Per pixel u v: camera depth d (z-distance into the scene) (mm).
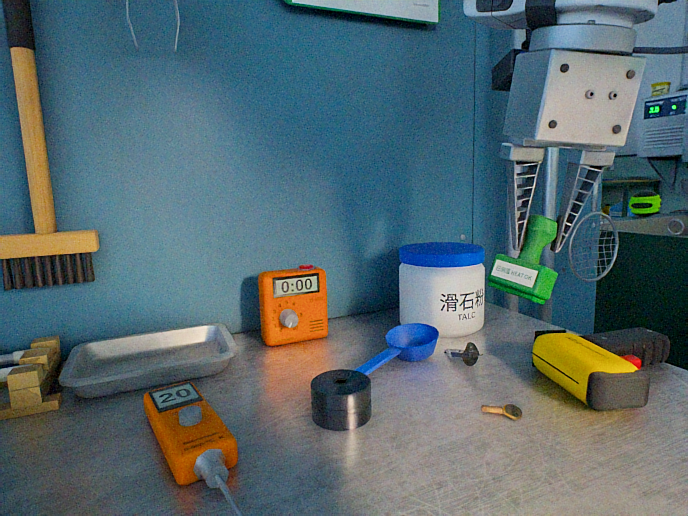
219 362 450
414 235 678
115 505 275
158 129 517
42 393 392
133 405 401
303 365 478
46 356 419
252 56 549
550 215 724
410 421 361
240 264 575
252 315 591
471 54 678
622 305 1132
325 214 614
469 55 677
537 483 284
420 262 543
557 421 355
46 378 409
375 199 643
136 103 504
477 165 709
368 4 579
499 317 623
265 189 576
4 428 368
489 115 706
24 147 439
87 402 409
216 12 526
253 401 402
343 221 627
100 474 305
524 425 351
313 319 548
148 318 538
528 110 337
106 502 278
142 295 532
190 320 559
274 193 582
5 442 347
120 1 485
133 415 383
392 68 627
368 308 661
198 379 451
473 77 685
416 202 672
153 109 512
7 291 477
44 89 468
